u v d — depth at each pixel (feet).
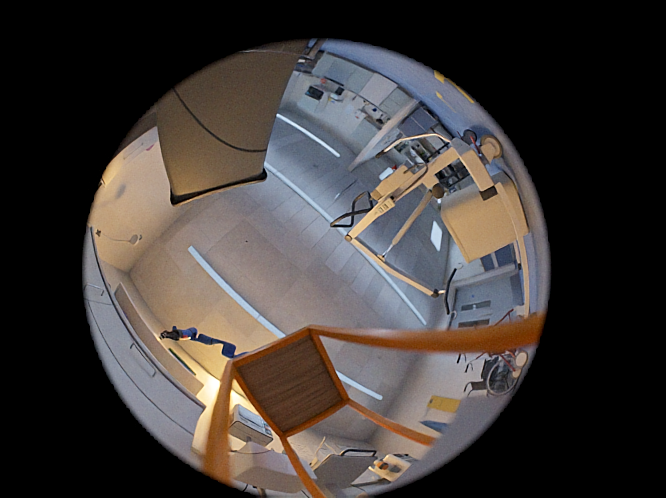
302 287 8.342
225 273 7.037
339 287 9.153
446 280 13.867
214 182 1.964
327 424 6.806
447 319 11.030
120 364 0.607
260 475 0.699
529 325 0.181
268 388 1.592
